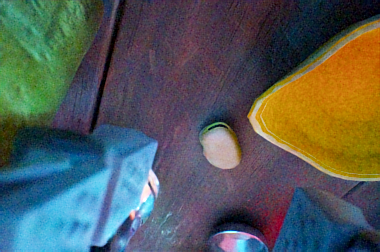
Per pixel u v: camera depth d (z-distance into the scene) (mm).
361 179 123
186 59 131
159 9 120
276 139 119
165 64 134
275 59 124
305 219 61
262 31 118
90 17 104
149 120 155
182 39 126
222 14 117
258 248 197
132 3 120
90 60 139
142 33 127
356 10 108
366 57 113
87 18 101
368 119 129
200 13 118
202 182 177
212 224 201
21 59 71
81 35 95
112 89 147
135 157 58
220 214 193
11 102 65
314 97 126
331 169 124
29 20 77
